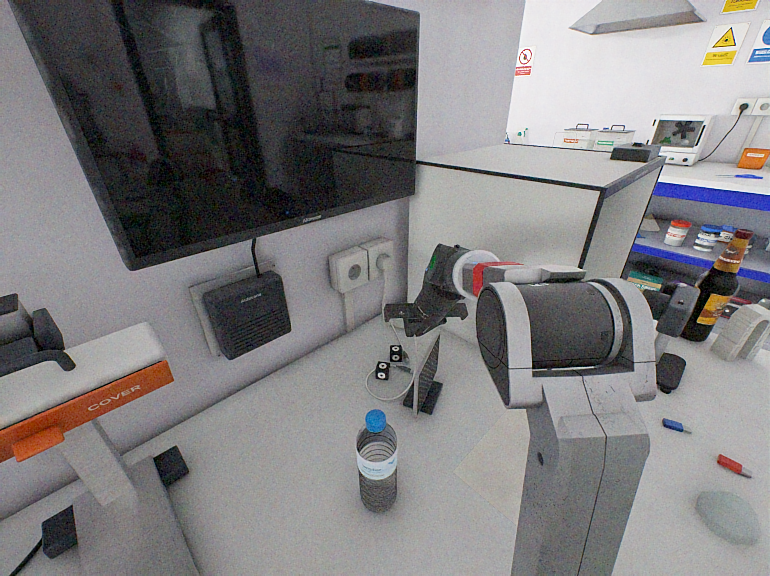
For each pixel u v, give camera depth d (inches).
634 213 32.89
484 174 25.24
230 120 17.22
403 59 23.36
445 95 32.94
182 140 16.09
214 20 15.35
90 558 16.37
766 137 76.62
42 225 16.51
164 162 15.90
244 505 19.71
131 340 14.07
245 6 15.98
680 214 91.01
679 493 19.99
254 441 23.40
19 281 16.63
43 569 17.13
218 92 16.43
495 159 30.02
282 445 23.10
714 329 73.68
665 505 19.42
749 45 73.80
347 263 29.37
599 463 7.13
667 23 79.16
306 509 19.47
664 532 18.22
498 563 17.11
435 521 18.84
